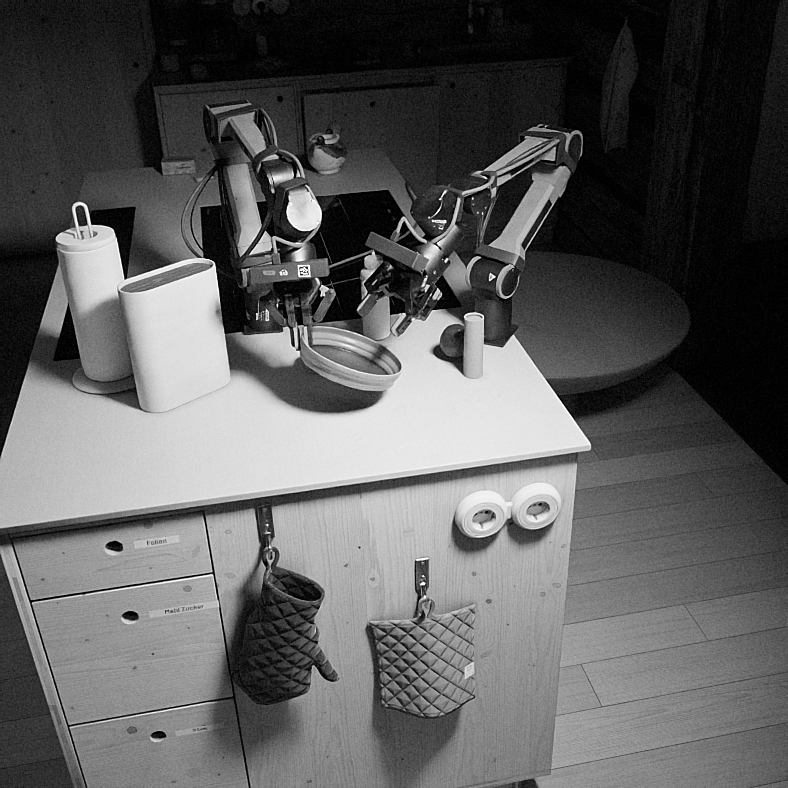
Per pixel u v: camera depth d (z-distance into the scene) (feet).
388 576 5.015
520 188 14.598
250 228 5.825
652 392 11.072
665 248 11.133
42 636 4.745
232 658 5.081
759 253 14.720
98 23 13.971
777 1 9.498
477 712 5.705
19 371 12.002
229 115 5.429
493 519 4.915
